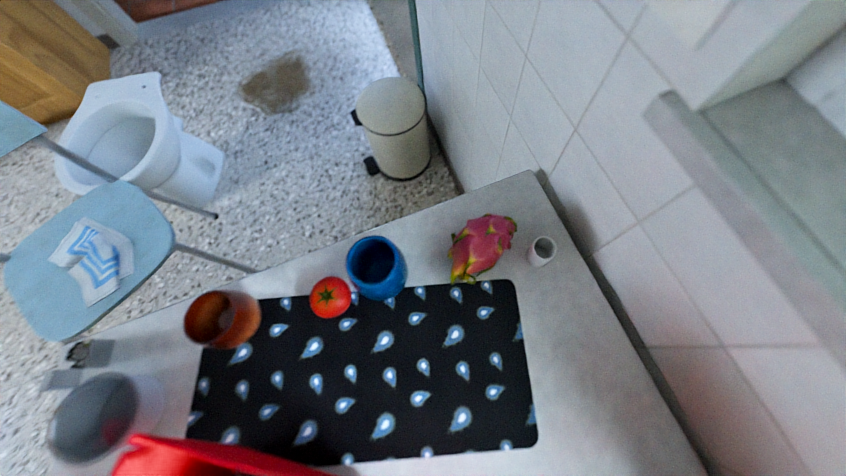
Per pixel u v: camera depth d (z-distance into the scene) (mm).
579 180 499
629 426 440
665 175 341
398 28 1832
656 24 292
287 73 1714
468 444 434
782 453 326
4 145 751
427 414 448
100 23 1691
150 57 1778
